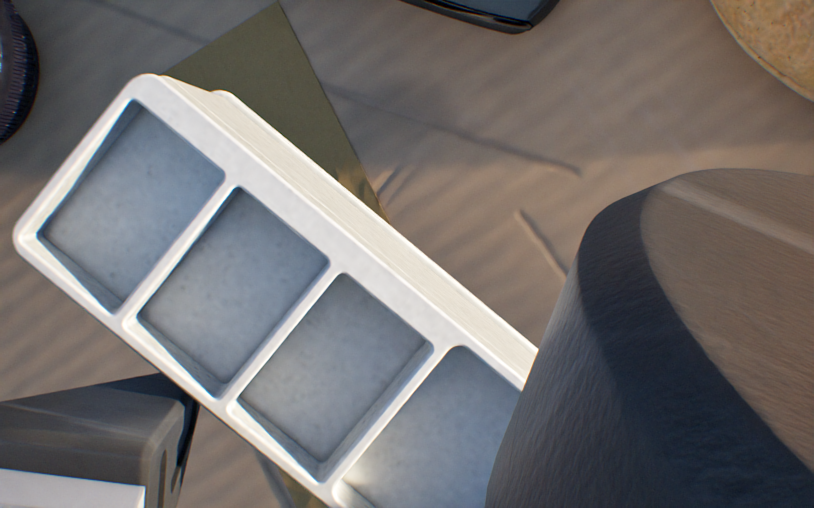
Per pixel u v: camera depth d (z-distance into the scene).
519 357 0.231
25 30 0.367
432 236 0.337
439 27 0.336
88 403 0.179
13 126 0.367
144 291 0.187
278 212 0.187
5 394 0.373
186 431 0.203
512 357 0.216
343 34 0.344
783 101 0.312
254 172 0.186
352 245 0.188
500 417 0.204
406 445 0.203
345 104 0.343
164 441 0.170
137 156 0.198
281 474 0.348
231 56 0.352
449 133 0.336
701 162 0.318
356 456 0.190
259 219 0.200
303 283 0.201
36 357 0.370
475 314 0.250
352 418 0.203
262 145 0.222
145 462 0.157
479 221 0.333
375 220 0.274
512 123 0.331
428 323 0.189
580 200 0.326
